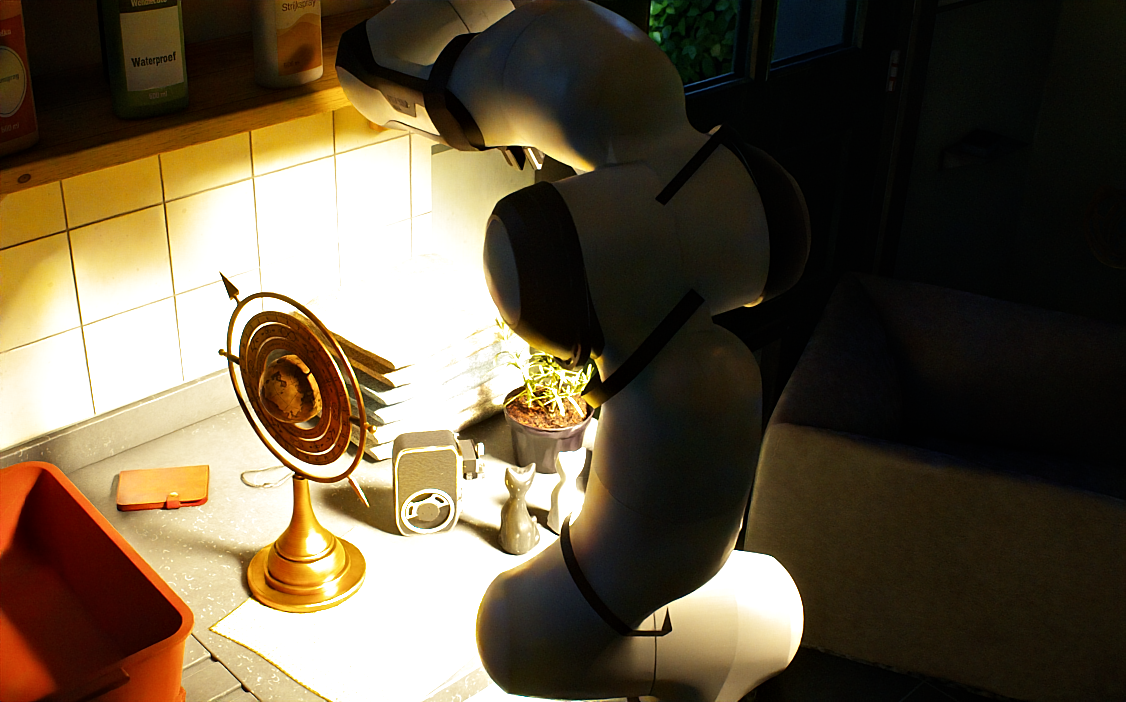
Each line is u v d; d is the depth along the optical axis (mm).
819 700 2687
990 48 3055
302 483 1468
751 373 835
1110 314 3400
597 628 950
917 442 2663
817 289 2901
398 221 1959
